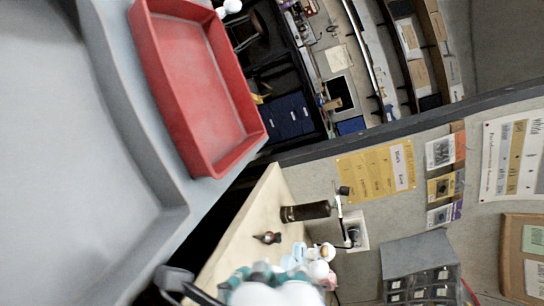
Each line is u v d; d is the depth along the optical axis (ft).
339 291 2.593
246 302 0.406
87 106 0.636
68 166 0.519
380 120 7.434
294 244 1.785
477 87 5.539
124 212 0.696
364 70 6.927
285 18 5.328
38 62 0.498
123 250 0.625
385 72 6.718
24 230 0.404
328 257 1.619
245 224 1.239
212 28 1.546
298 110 6.057
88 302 0.429
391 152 1.637
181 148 1.047
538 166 1.250
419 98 6.250
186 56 1.323
